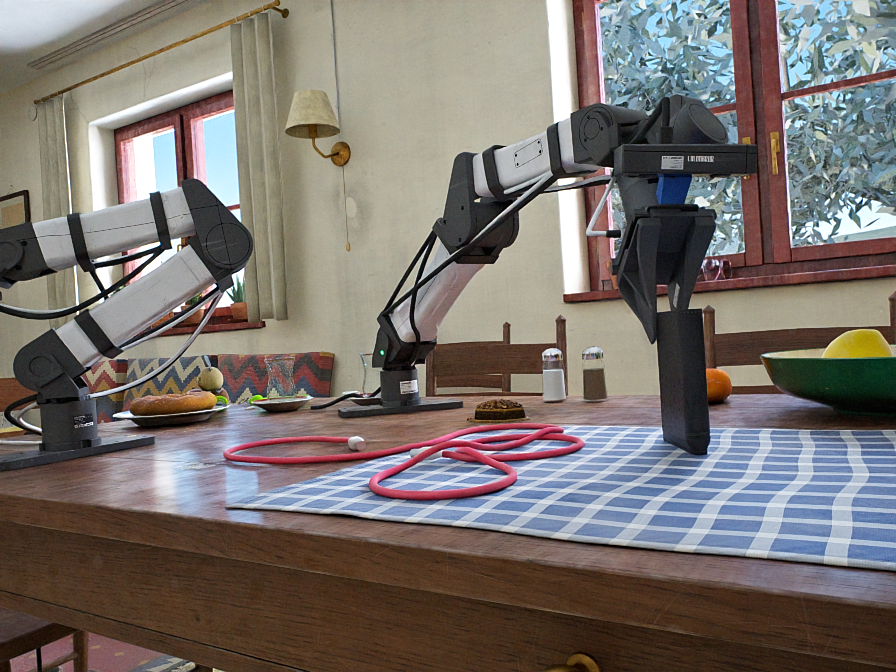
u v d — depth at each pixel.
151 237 0.932
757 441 0.704
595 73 2.566
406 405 1.182
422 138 2.734
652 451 0.685
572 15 2.628
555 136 0.857
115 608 0.660
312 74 3.015
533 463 0.661
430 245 1.053
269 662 0.557
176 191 0.932
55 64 3.944
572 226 2.533
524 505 0.507
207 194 0.931
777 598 0.327
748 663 0.369
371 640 0.500
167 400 1.199
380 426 1.018
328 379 2.961
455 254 1.004
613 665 0.407
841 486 0.505
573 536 0.423
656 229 0.695
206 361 1.404
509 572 0.400
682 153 0.662
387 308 1.154
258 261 3.073
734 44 2.318
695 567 0.363
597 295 2.355
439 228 1.032
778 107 2.256
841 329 1.424
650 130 0.763
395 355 1.153
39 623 1.172
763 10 2.269
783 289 2.090
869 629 0.308
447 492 0.538
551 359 1.186
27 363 0.869
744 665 0.370
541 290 2.494
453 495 0.537
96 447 0.910
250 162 3.089
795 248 2.244
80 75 3.892
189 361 3.346
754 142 2.297
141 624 0.640
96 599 0.675
